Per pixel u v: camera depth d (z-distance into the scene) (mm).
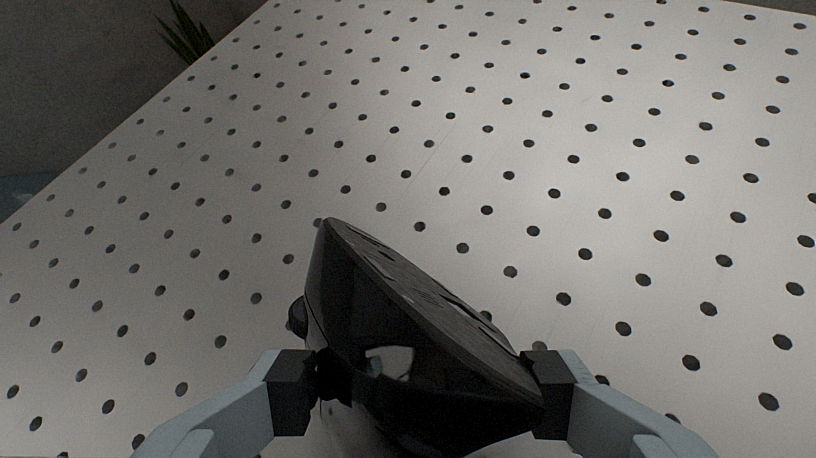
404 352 84
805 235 155
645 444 69
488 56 239
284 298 177
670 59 214
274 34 288
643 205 173
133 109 1161
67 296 196
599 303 154
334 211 197
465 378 78
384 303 93
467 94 225
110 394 167
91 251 209
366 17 280
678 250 160
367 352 90
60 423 164
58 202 232
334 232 130
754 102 191
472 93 225
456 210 186
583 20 242
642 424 74
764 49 207
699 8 232
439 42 253
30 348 184
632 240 165
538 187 186
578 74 219
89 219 221
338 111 234
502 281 165
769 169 172
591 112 204
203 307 181
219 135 240
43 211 230
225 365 165
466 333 96
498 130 207
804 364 133
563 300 165
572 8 252
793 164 171
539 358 99
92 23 989
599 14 242
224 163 227
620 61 219
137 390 166
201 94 264
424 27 264
